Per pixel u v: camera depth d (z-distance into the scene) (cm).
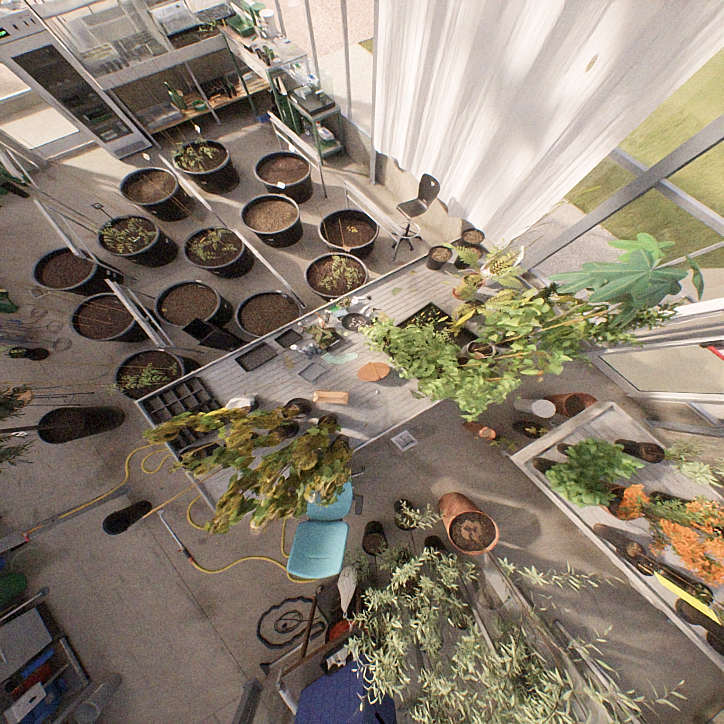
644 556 145.1
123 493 240.8
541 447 181.9
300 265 301.9
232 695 211.5
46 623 218.5
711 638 156.7
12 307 284.4
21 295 293.4
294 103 279.5
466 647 130.5
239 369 198.3
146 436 107.0
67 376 272.1
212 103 331.8
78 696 203.0
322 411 190.8
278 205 285.5
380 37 181.8
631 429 187.7
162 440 106.3
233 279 297.8
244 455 113.8
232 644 219.3
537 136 155.4
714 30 92.8
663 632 220.9
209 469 95.4
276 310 256.1
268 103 360.0
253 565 232.5
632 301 76.4
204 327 250.2
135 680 213.8
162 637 220.4
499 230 225.3
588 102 125.7
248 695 203.2
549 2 114.1
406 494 245.8
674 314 90.7
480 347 181.5
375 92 226.2
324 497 99.0
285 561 233.2
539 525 239.7
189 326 234.1
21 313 288.4
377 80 209.5
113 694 211.7
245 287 295.7
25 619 208.7
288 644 216.8
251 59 263.7
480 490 246.5
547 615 223.8
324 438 125.5
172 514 242.0
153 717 208.3
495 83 154.3
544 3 116.6
